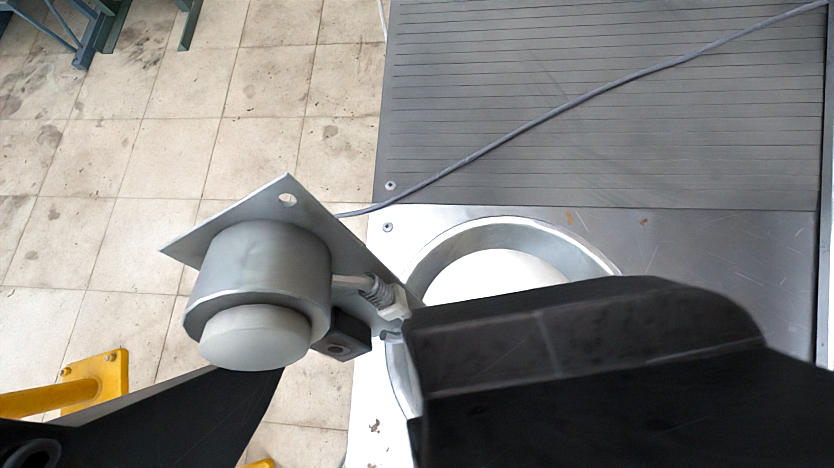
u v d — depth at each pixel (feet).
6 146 4.800
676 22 0.845
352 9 4.839
